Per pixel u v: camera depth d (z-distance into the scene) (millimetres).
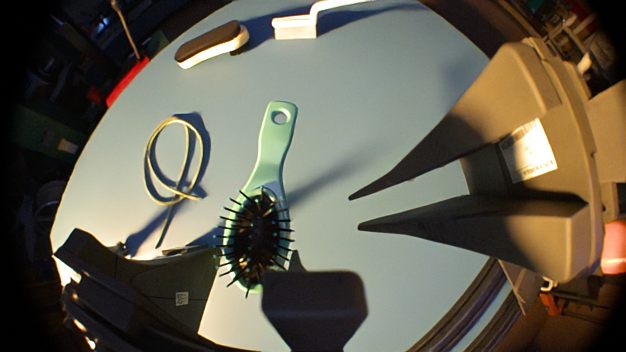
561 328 554
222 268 246
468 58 332
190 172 271
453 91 308
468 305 209
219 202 263
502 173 67
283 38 319
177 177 269
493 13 1622
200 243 251
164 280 74
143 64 482
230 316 232
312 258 253
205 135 282
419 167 80
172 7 1226
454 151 64
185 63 286
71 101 917
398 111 295
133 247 243
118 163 271
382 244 257
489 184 82
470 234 63
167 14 1254
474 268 249
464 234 65
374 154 280
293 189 269
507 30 1545
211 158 275
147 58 482
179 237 252
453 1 1533
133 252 241
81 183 259
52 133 274
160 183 266
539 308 851
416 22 346
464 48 339
